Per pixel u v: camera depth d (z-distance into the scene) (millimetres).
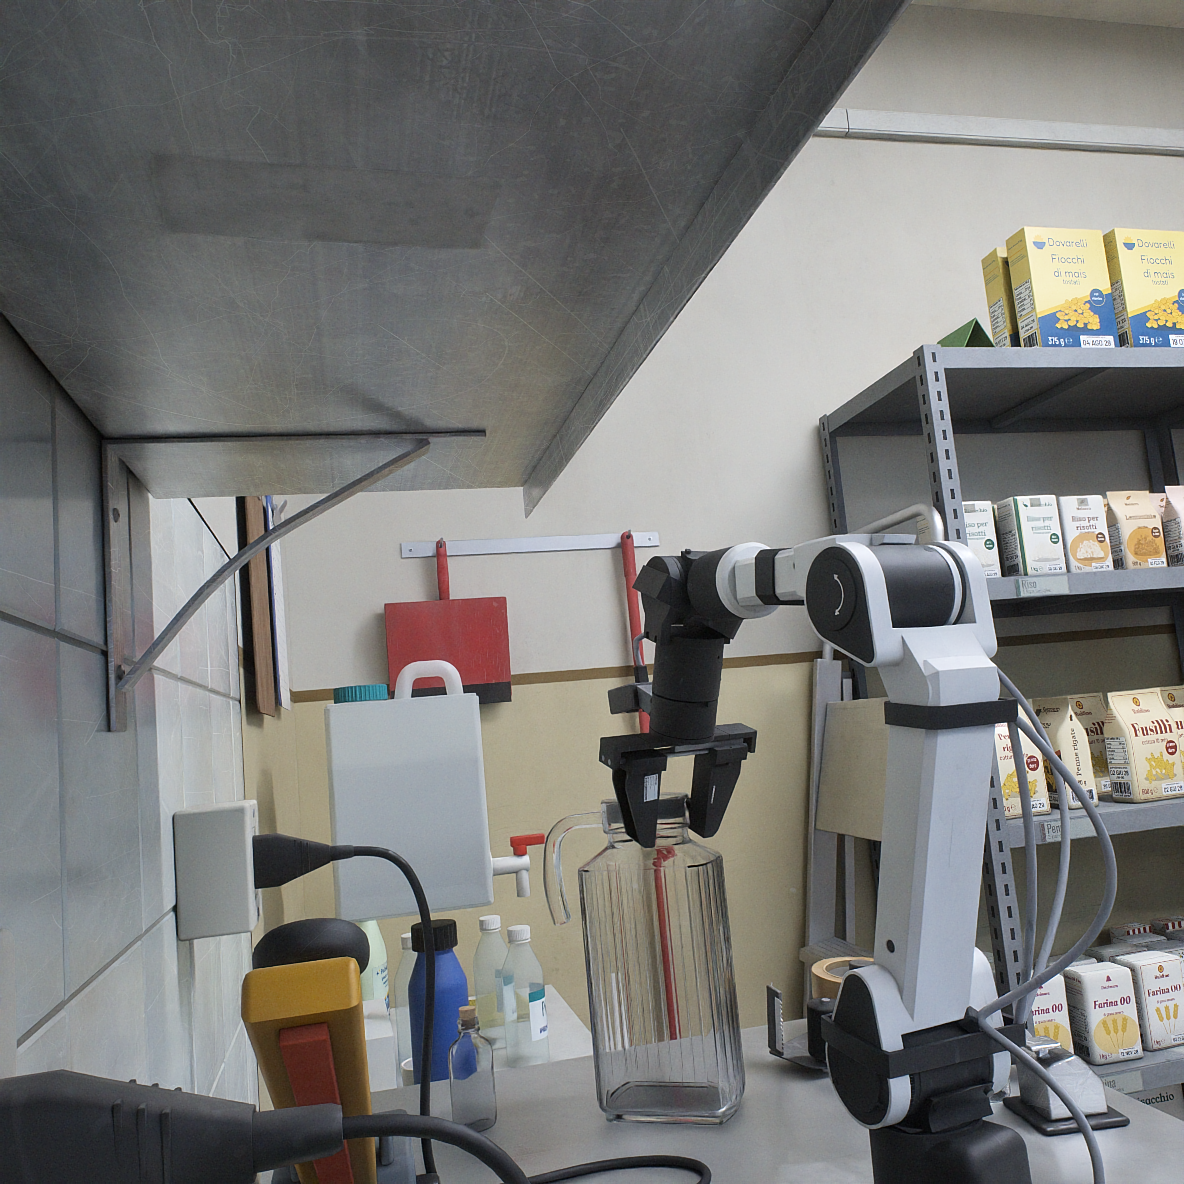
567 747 2122
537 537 2167
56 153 274
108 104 255
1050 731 1990
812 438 2354
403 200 313
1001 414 2405
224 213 311
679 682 841
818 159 2465
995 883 1794
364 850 703
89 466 492
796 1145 796
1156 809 1891
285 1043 339
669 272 369
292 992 340
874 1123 588
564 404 525
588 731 2137
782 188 2431
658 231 348
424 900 708
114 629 505
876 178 2495
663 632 833
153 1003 564
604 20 241
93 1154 177
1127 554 2018
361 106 265
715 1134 831
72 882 421
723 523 2273
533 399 513
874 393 2103
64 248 324
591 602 2178
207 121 266
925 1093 586
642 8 238
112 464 522
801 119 260
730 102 278
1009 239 2097
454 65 252
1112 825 1865
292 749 1884
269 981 341
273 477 614
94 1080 186
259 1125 188
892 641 578
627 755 844
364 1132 193
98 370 425
